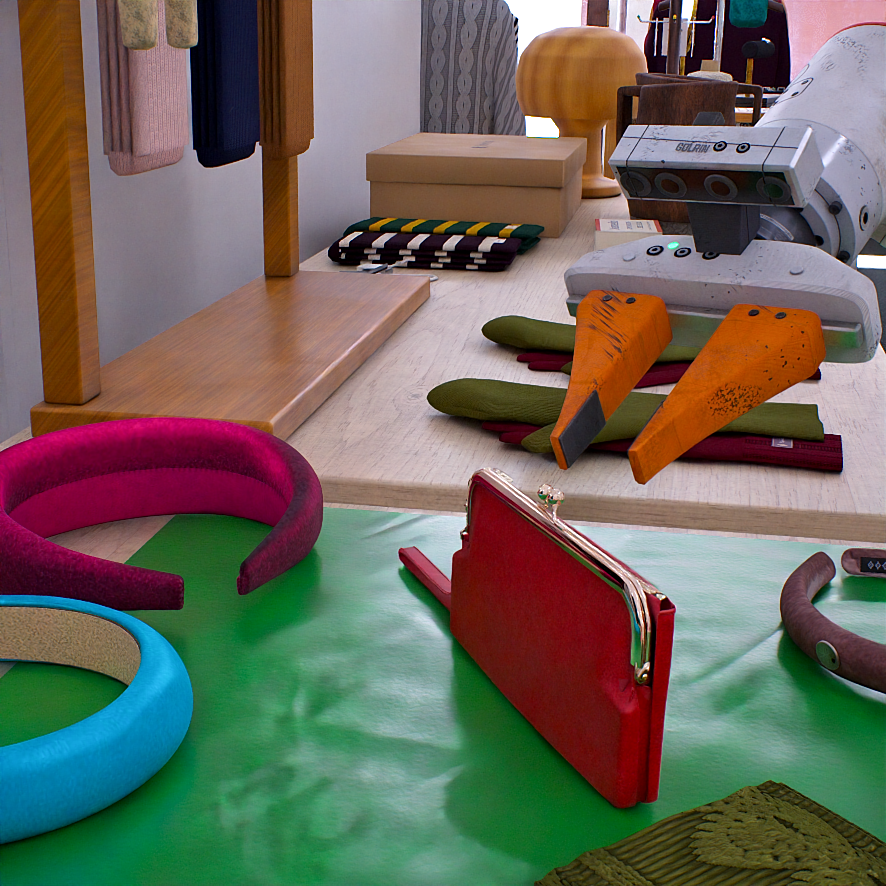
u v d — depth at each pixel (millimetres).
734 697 541
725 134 622
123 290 1186
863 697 543
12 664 561
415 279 1276
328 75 1787
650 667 449
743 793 445
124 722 460
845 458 842
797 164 596
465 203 1670
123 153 848
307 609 615
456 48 2391
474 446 854
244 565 607
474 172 1654
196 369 944
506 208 1663
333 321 1097
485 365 1052
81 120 826
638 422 846
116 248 1166
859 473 814
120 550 681
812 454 826
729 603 628
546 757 495
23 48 798
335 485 795
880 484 796
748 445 840
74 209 825
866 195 674
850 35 741
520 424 871
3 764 432
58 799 438
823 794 474
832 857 412
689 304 651
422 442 861
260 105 1140
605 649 461
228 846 440
